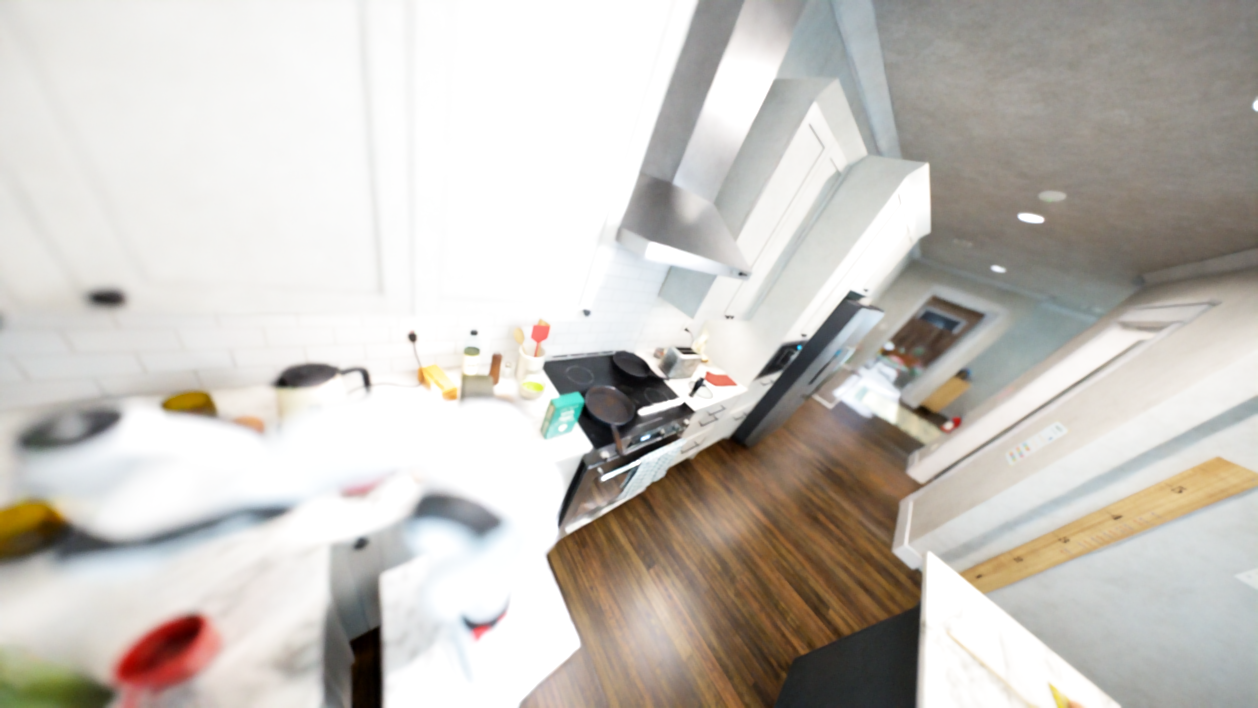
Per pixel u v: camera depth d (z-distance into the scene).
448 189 0.643
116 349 0.704
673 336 2.260
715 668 1.406
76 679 0.384
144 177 0.427
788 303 1.915
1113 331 2.673
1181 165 1.502
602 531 1.776
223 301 0.543
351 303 0.660
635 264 1.549
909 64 1.567
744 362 2.172
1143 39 1.054
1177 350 1.825
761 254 1.633
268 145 0.472
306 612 0.563
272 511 0.306
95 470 0.322
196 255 0.497
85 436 0.308
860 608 1.940
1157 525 1.656
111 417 0.324
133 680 0.428
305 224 0.549
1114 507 1.751
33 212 0.392
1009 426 3.456
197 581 0.550
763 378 2.322
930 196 3.105
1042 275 4.210
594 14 0.608
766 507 2.419
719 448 2.869
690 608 1.588
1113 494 1.760
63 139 0.375
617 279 1.539
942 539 2.269
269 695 0.478
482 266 0.787
